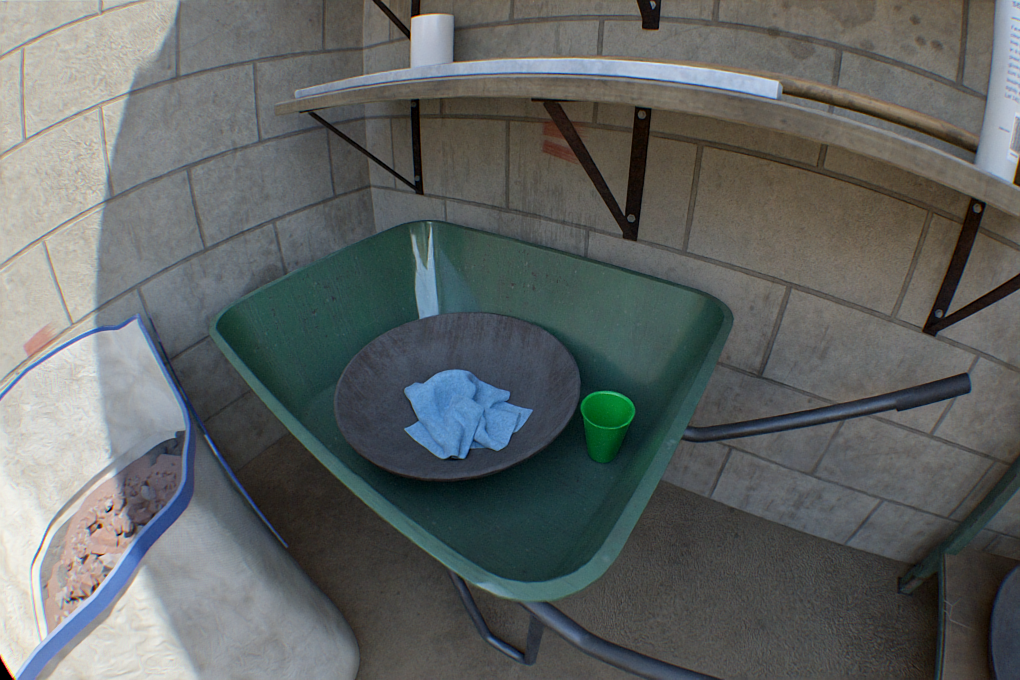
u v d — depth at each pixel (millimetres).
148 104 456
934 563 648
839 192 583
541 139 804
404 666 606
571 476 657
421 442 677
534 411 733
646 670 364
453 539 539
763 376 804
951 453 639
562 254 808
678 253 780
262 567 385
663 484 1075
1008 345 502
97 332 452
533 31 694
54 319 362
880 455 734
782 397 802
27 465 254
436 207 1033
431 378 750
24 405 263
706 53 581
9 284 229
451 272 943
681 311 725
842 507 836
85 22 207
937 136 341
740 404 860
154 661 171
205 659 242
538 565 518
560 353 770
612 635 720
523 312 873
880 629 657
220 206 724
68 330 402
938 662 425
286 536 797
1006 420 543
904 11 385
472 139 883
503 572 504
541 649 684
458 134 894
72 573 250
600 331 803
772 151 610
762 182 642
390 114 966
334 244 1083
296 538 801
